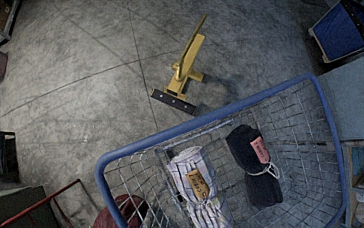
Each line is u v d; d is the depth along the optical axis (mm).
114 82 964
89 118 908
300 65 1157
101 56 986
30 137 827
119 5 1078
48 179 797
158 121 951
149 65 1006
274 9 1258
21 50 923
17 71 889
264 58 1114
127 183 867
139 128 932
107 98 942
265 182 434
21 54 917
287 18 1259
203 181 407
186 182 419
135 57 1007
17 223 437
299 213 927
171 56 1032
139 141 261
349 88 817
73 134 878
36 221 579
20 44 930
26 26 966
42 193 747
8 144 782
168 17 1092
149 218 413
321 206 953
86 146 876
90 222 785
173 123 958
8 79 865
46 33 975
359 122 771
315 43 1254
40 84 901
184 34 1075
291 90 1094
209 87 1020
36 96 883
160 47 1037
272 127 1020
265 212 910
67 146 859
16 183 739
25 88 879
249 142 466
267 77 1085
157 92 924
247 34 1139
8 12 842
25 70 901
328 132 1079
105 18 1044
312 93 1121
